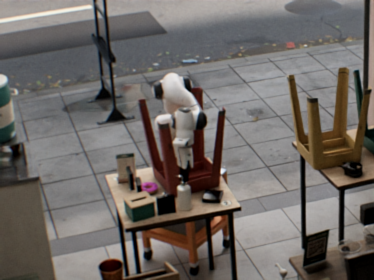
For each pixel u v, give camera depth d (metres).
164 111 7.363
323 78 8.025
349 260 3.002
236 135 6.949
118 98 7.615
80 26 9.779
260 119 7.226
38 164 6.480
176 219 4.407
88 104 7.495
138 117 7.253
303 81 7.959
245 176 6.341
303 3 10.472
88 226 5.697
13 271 4.788
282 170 6.429
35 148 6.726
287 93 7.711
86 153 6.652
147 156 6.616
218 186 4.712
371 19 5.841
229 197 4.607
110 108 7.417
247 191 6.144
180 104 4.592
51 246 5.467
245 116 7.273
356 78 4.972
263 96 7.653
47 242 4.810
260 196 6.083
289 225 5.744
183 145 4.307
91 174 6.349
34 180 4.620
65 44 9.239
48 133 6.974
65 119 7.216
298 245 5.529
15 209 4.647
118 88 7.818
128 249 5.459
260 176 6.342
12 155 4.748
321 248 3.385
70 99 7.597
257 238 5.599
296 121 5.046
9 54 8.989
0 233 4.663
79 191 6.118
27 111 7.364
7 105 4.595
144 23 9.838
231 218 4.571
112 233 5.624
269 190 6.159
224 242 5.454
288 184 6.241
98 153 6.653
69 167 6.442
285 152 6.688
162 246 5.497
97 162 6.519
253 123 7.151
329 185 6.229
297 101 5.007
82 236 5.584
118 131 7.007
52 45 9.217
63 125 7.110
